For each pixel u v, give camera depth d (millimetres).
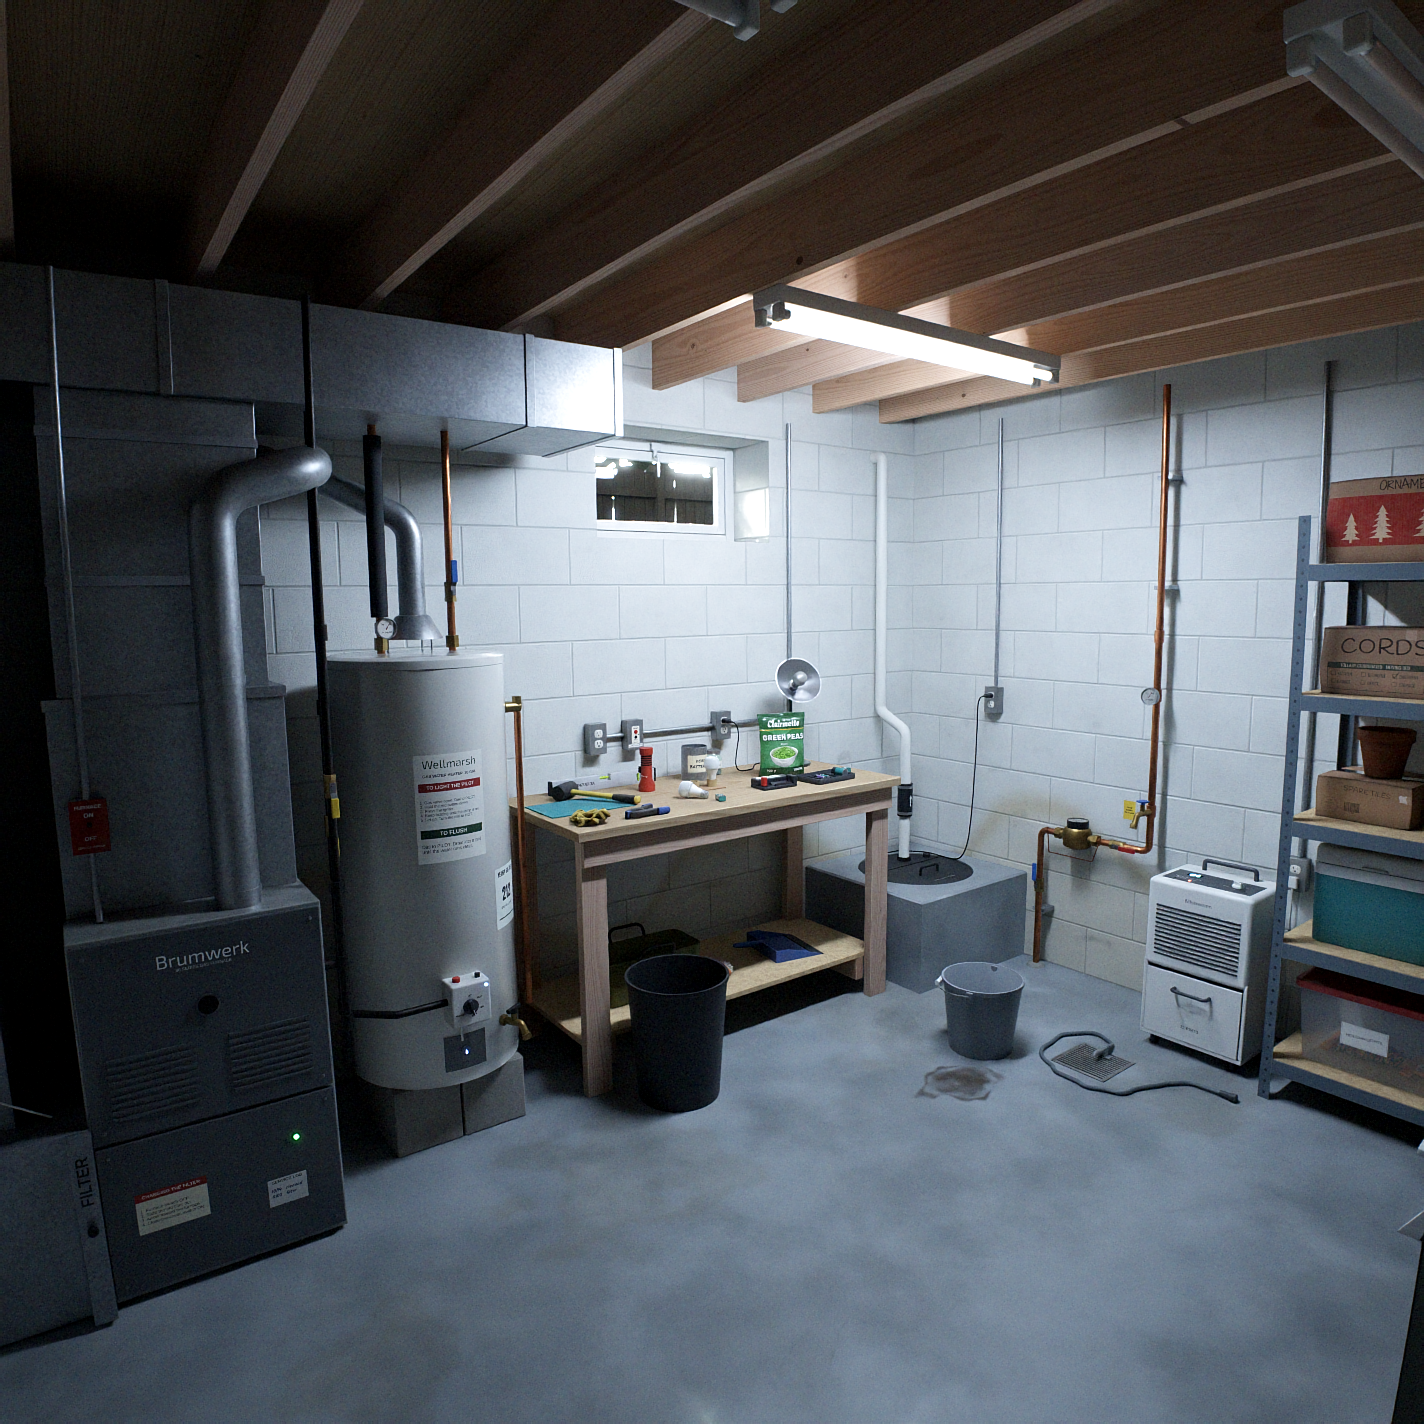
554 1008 3211
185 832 2190
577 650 3443
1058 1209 2363
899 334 2645
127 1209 1996
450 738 2549
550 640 3374
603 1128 2783
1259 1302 2001
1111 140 1586
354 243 2440
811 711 4158
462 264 2709
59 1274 1921
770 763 3611
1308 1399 1731
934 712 4432
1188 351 3086
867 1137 2719
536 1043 3335
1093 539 3694
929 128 1898
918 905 3689
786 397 3911
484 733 2634
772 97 1684
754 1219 2355
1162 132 1539
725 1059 3207
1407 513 2471
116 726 2084
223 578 2062
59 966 2552
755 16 1118
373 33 1559
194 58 1602
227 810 2113
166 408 2116
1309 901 3139
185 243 2254
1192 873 3207
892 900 3802
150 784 2137
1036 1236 2261
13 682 2432
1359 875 2674
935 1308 2031
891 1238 2271
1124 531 3585
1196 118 1487
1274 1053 2864
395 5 1483
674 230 1987
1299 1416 1693
